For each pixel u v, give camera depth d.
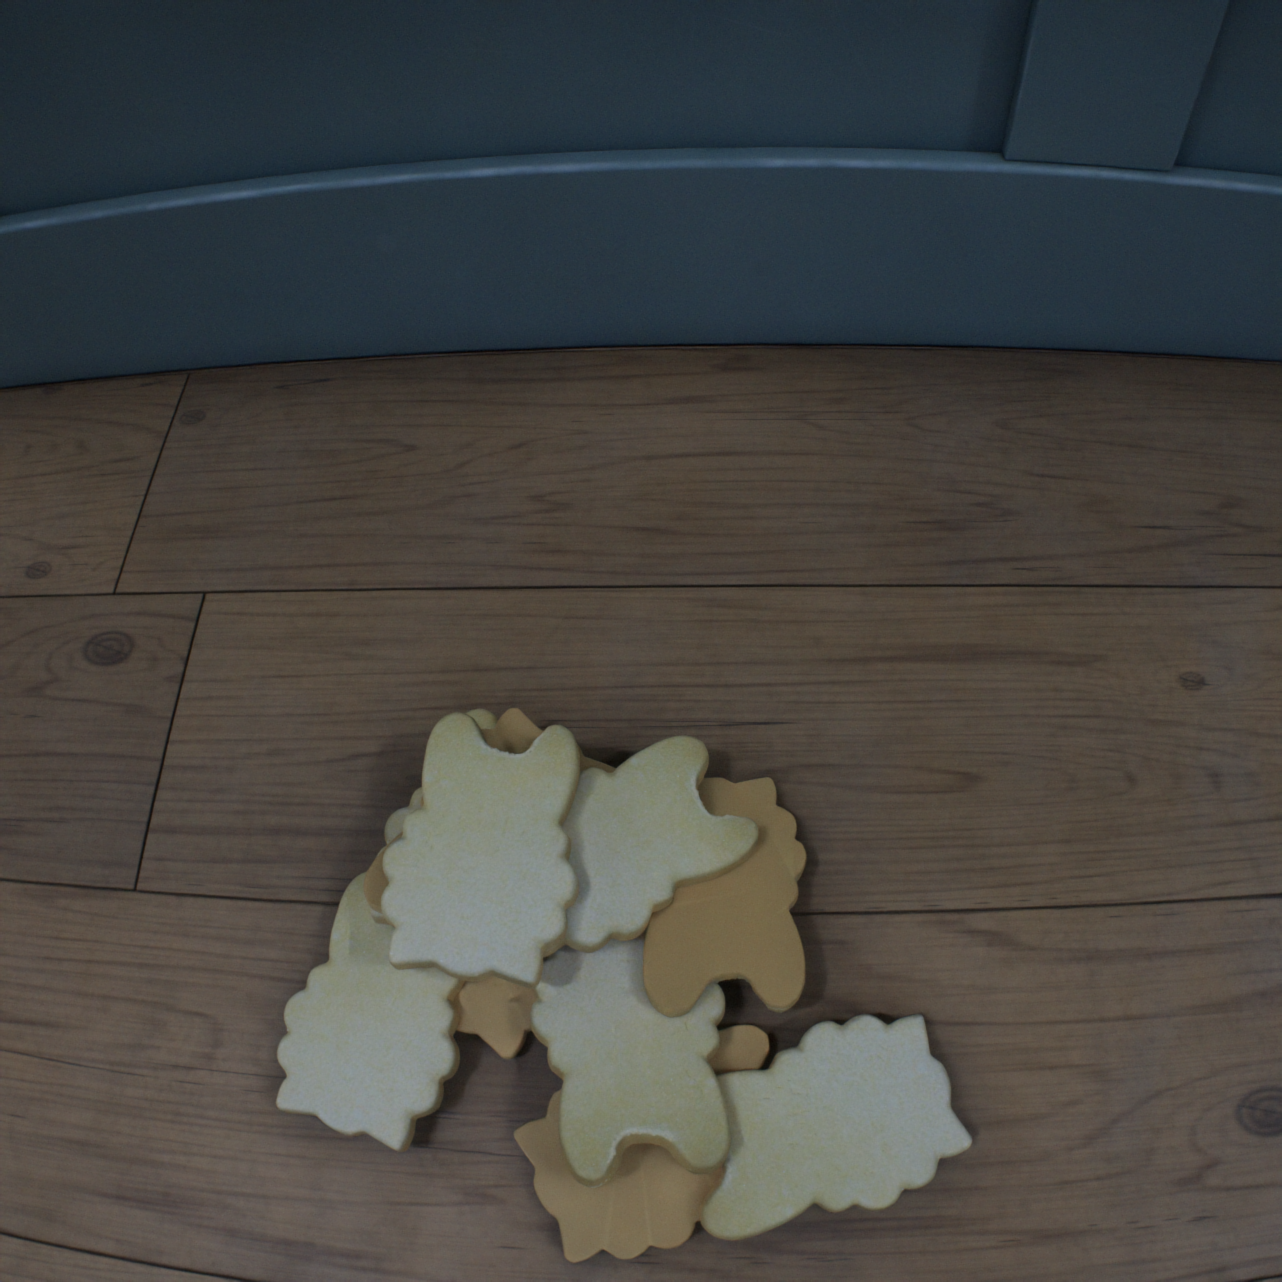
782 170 0.380
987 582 0.398
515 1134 0.300
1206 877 0.336
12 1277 0.283
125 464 0.451
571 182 0.387
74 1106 0.313
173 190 0.393
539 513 0.424
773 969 0.308
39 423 0.469
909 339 0.456
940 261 0.416
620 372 0.460
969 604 0.394
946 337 0.454
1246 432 0.431
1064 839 0.346
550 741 0.327
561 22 0.338
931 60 0.346
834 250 0.414
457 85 0.360
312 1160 0.305
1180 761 0.358
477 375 0.464
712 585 0.404
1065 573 0.399
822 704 0.376
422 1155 0.305
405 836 0.309
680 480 0.428
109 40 0.332
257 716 0.384
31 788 0.372
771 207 0.396
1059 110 0.352
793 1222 0.291
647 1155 0.296
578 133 0.380
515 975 0.289
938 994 0.323
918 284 0.427
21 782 0.374
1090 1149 0.295
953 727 0.369
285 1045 0.308
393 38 0.342
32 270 0.415
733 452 0.435
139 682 0.394
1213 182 0.369
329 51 0.345
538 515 0.423
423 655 0.394
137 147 0.376
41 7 0.317
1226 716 0.365
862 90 0.359
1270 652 0.377
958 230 0.401
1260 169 0.372
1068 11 0.316
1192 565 0.398
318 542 0.422
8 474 0.454
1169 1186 0.287
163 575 0.418
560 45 0.346
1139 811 0.349
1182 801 0.350
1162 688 0.372
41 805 0.369
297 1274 0.287
